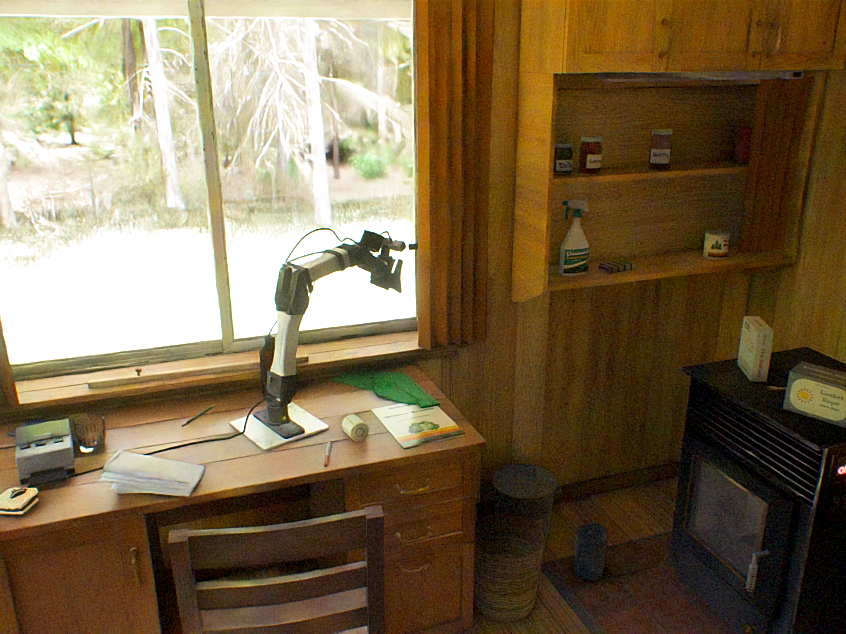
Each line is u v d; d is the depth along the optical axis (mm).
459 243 2576
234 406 2412
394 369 2689
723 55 2455
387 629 2322
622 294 2997
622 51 2336
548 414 3056
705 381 2399
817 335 2906
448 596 2364
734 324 3249
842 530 2157
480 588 2531
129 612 1996
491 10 2370
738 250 2881
